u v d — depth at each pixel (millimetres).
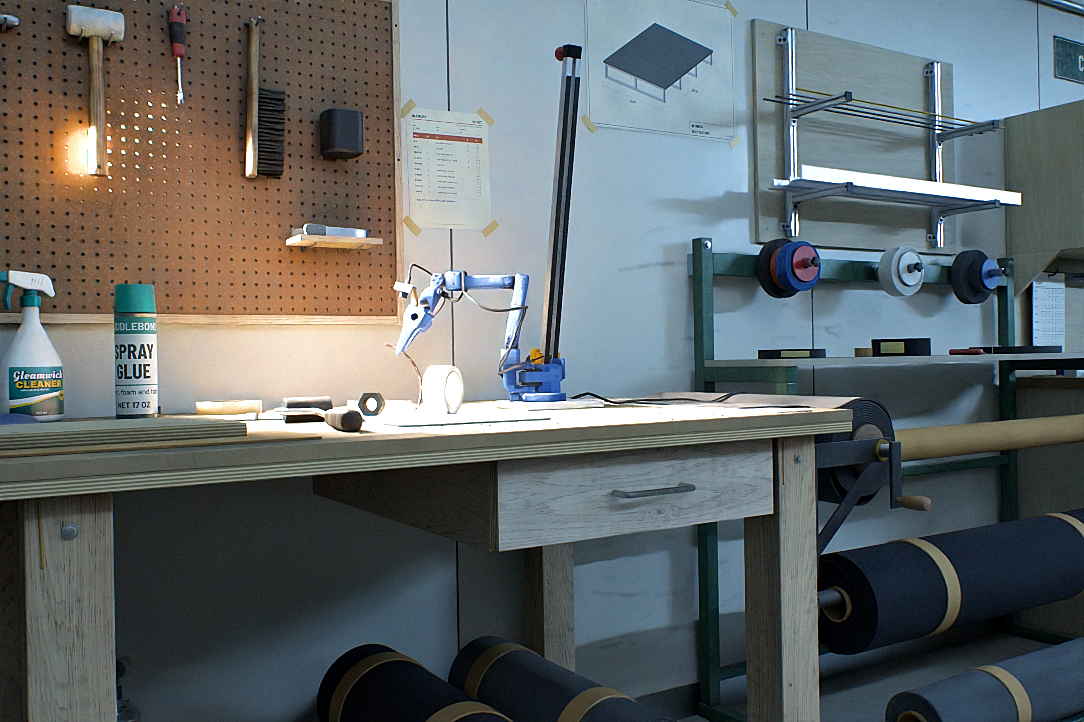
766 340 2848
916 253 2944
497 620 2361
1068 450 3293
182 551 1974
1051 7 3645
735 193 2788
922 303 3228
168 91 1944
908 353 2704
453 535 1465
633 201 2593
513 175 2397
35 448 1130
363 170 2162
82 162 1883
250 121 1987
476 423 1479
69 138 1848
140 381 1586
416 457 1238
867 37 3095
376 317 2171
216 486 2011
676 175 2673
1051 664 2440
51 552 1056
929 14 3262
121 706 1784
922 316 3227
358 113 2070
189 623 1980
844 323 3026
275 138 2008
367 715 1750
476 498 1400
